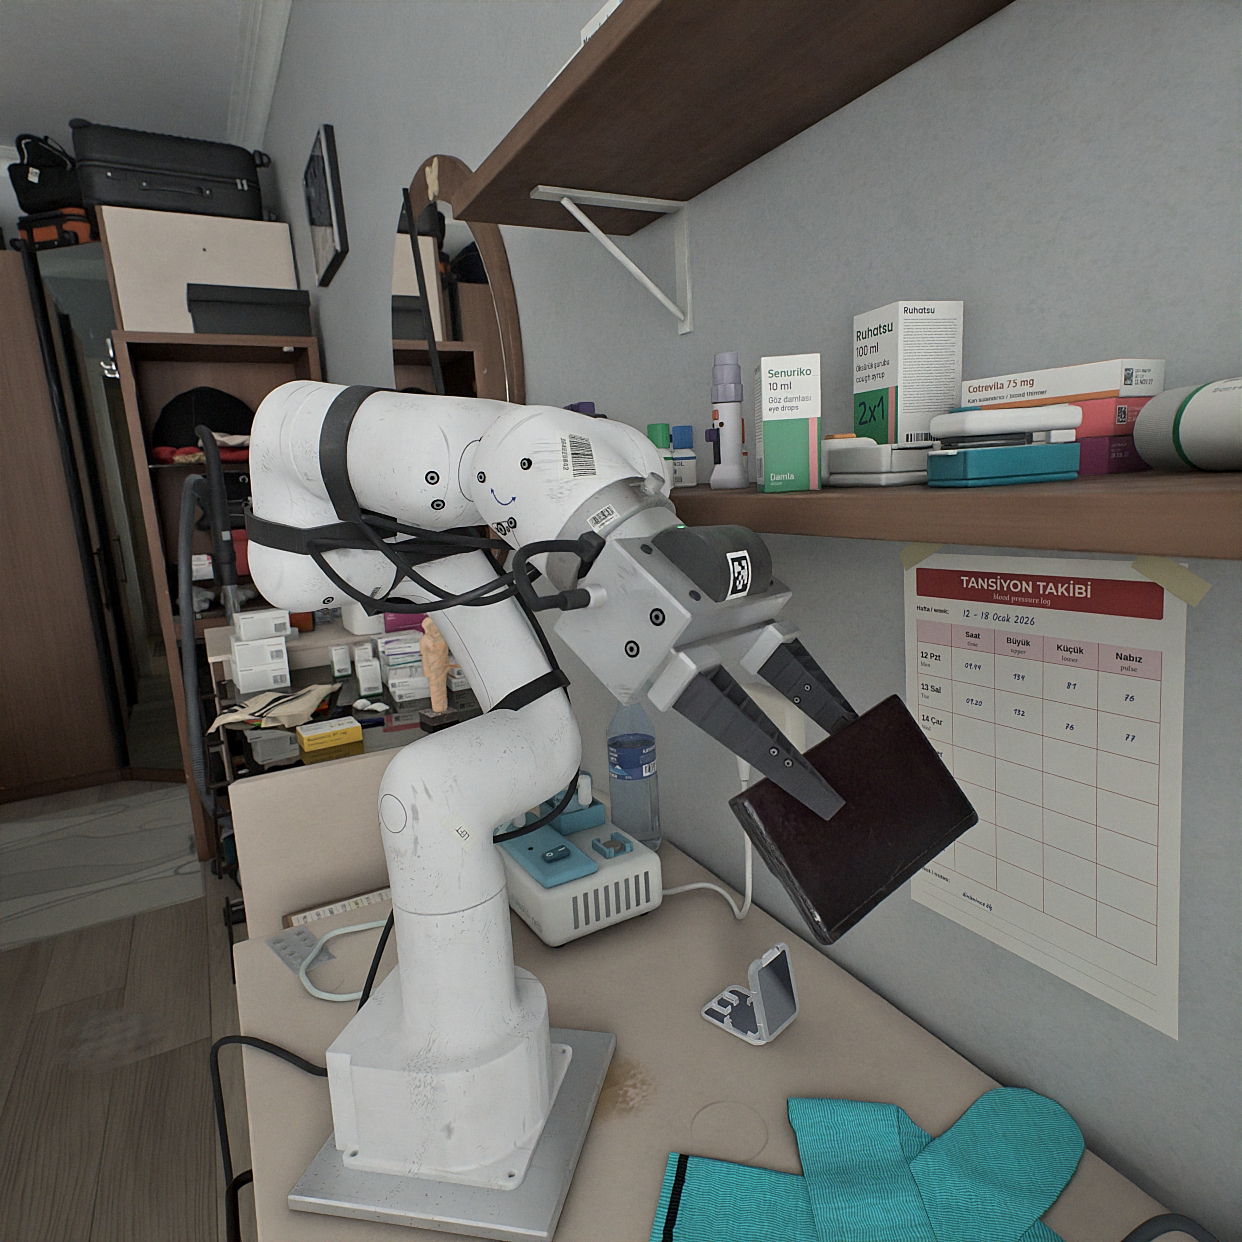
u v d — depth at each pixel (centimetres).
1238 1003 48.8
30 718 358.6
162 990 217.7
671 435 83.3
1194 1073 51.6
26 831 328.4
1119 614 51.4
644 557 38.1
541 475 42.3
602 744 124.0
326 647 192.3
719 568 38.0
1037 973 60.5
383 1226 53.7
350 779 124.6
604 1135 59.5
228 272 308.1
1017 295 54.8
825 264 69.8
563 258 113.8
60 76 309.2
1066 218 51.3
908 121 60.7
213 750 285.6
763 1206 52.9
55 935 248.5
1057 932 58.5
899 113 61.3
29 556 351.0
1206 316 45.4
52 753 363.9
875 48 56.9
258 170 376.3
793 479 48.9
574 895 81.3
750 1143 58.1
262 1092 66.0
